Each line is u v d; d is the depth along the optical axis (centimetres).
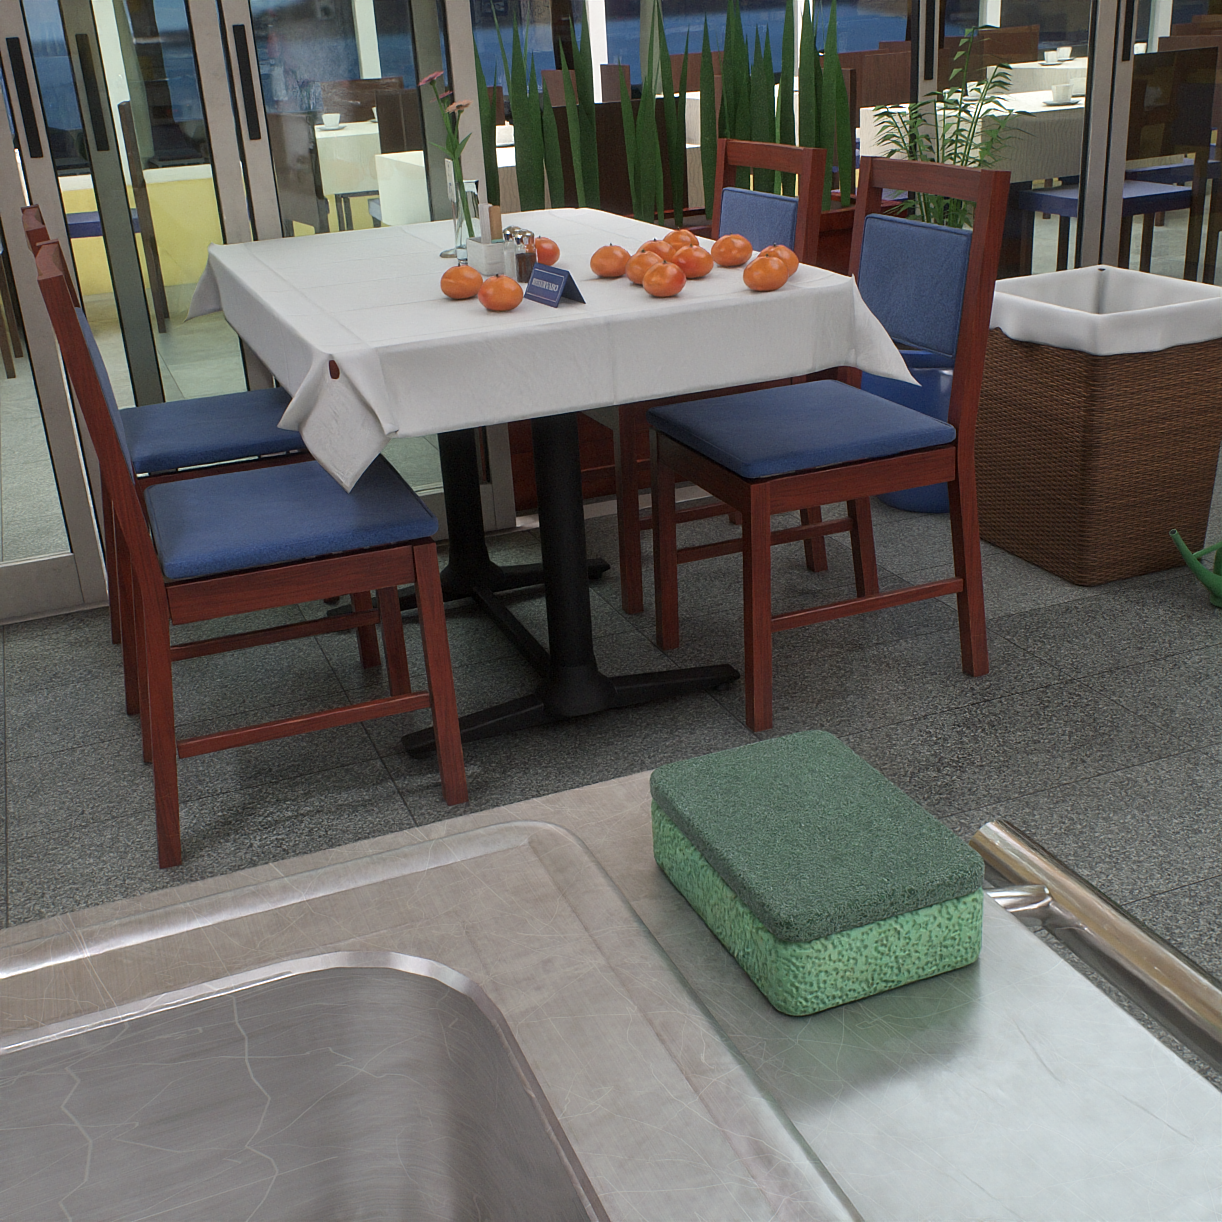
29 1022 40.5
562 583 244.9
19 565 316.0
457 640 295.2
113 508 258.1
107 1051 40.9
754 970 40.1
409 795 236.9
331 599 319.6
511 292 215.0
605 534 349.8
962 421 245.1
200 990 41.6
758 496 234.9
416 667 284.0
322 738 257.9
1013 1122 35.1
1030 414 302.8
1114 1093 35.8
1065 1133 34.7
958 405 244.9
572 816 49.7
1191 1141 34.2
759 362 216.5
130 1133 41.9
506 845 47.5
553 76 668.8
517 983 40.7
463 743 252.8
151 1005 41.2
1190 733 240.3
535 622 301.5
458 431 297.1
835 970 38.8
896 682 264.7
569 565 243.7
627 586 300.1
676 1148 34.5
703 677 262.6
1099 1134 34.6
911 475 245.4
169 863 220.7
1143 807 219.8
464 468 300.2
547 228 299.8
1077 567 299.9
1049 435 298.5
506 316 213.8
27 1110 40.6
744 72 372.3
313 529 213.4
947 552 324.4
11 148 288.9
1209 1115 35.0
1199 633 276.5
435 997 42.3
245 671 287.3
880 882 39.1
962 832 216.3
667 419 261.1
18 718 273.5
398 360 196.7
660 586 279.4
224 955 42.8
